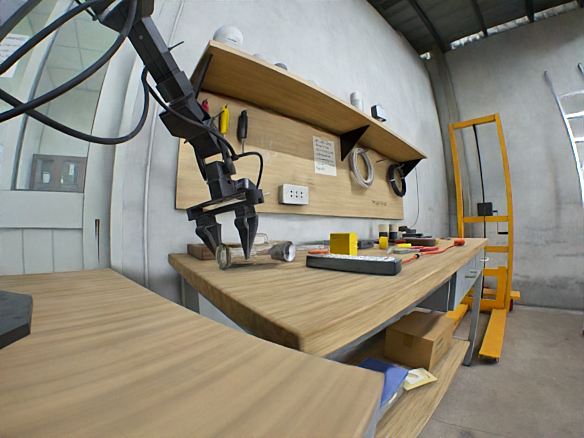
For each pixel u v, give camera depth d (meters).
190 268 0.386
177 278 0.619
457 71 2.161
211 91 0.673
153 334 0.138
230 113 0.717
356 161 1.082
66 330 0.116
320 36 1.063
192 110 0.321
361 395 0.084
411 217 1.616
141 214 0.562
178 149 0.622
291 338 0.150
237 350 0.129
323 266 0.386
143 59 0.254
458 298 0.546
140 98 0.550
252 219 0.398
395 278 0.294
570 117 1.142
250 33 0.786
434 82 2.431
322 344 0.155
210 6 0.670
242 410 0.076
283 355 0.124
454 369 0.809
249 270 0.382
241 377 0.101
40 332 0.102
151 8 0.204
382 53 1.555
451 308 0.519
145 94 0.262
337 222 1.055
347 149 1.035
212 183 0.385
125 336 0.128
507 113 1.769
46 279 0.228
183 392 0.084
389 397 0.616
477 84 1.992
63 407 0.053
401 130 1.602
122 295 0.216
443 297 0.534
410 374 0.791
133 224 0.548
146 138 0.568
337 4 1.218
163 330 0.147
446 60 2.247
